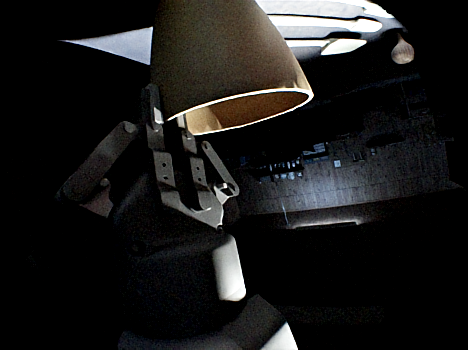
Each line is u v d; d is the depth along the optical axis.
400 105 4.121
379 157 4.578
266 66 0.128
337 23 0.282
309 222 4.622
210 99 0.125
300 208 5.565
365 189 4.840
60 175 1.704
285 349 0.097
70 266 1.581
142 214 0.106
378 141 4.499
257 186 5.908
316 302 2.216
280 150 3.082
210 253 0.100
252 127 1.428
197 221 0.133
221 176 0.166
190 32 0.129
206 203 0.133
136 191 0.108
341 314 1.853
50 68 0.349
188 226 0.126
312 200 5.397
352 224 3.809
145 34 0.234
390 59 2.185
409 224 3.292
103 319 2.122
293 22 0.267
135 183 0.111
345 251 3.109
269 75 0.127
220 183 0.170
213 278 0.097
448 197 3.714
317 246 3.501
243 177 6.016
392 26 0.313
